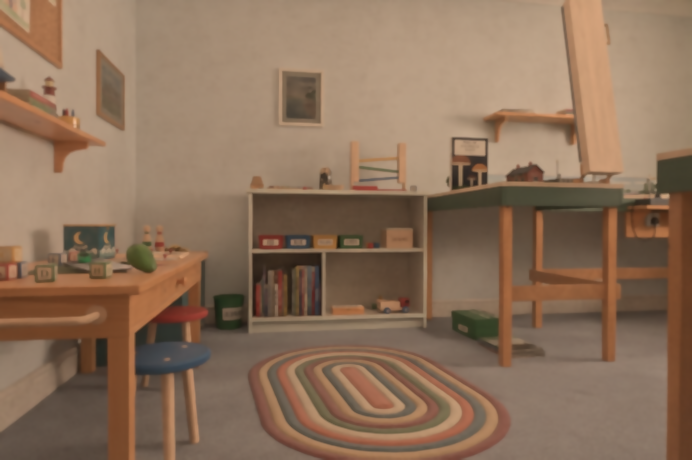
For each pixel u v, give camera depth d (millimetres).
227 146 3161
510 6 3480
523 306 3505
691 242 1257
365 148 3314
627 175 3652
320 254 3070
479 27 3443
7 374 1575
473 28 3435
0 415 1507
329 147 3273
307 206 3234
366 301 3308
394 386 1933
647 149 3678
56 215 1934
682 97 3724
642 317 3413
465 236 3441
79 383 1971
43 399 1791
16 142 1628
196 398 1807
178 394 1848
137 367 1216
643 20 3661
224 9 3149
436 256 3407
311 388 1903
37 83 1774
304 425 1563
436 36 3390
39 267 1103
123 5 2811
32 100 1459
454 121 3419
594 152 2188
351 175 3133
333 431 1518
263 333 2878
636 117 3660
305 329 2946
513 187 2190
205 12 3129
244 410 1692
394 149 3348
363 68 3306
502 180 3452
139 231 3076
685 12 3700
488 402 1760
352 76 3294
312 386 1940
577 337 2802
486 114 3458
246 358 2344
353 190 3099
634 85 3654
